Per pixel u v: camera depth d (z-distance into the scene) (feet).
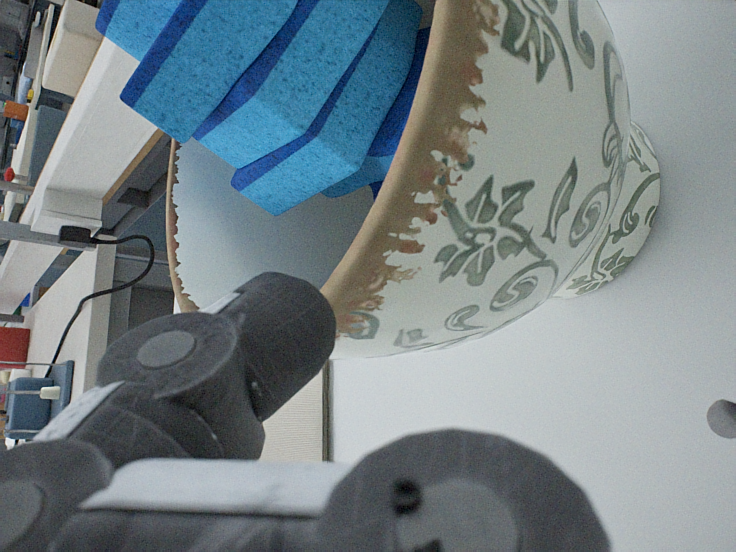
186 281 0.802
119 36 0.763
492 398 1.104
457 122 0.426
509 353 1.087
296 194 0.752
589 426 0.933
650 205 0.874
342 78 0.663
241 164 0.749
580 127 0.537
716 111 0.838
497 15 0.433
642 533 0.838
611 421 0.903
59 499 0.166
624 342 0.905
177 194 0.891
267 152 0.681
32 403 3.216
